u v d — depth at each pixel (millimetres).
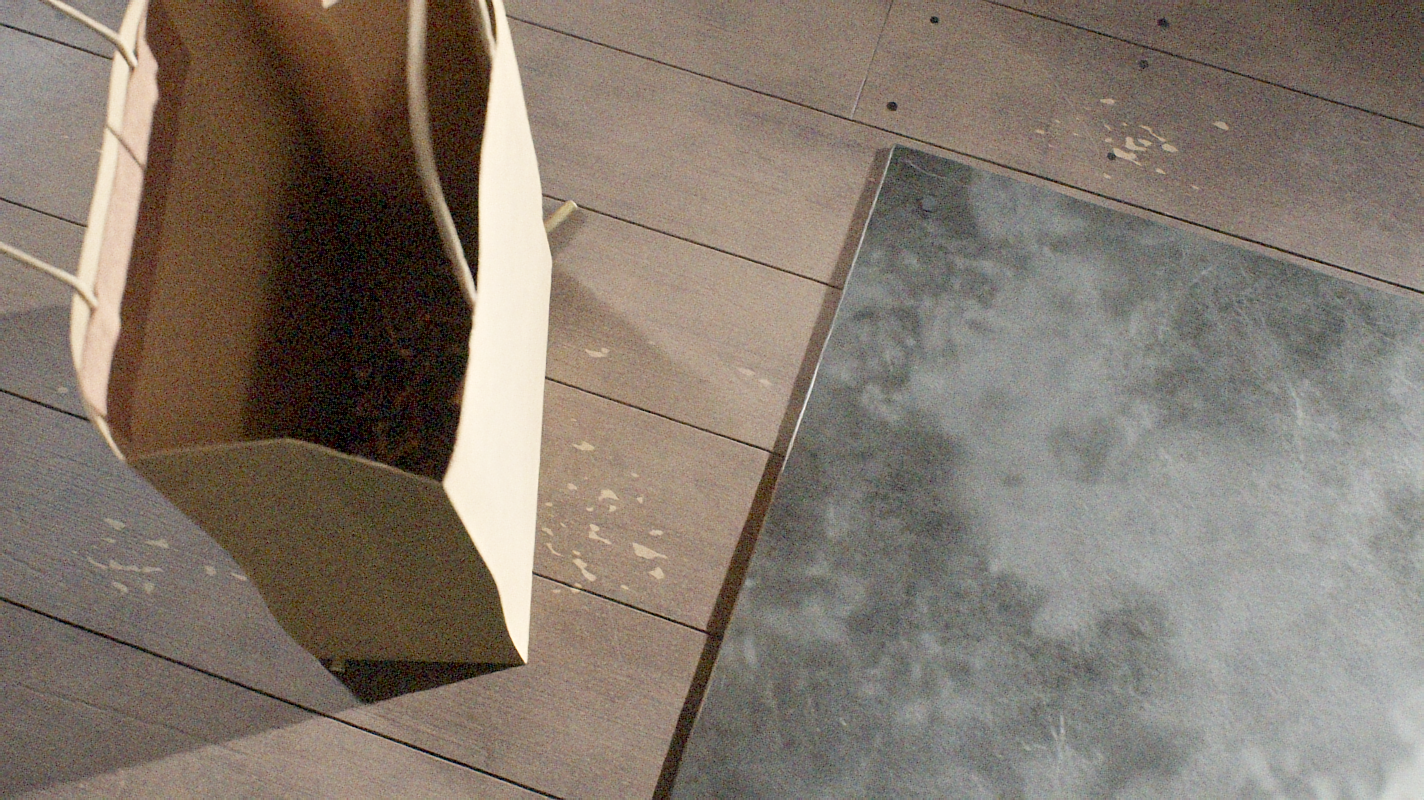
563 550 806
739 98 894
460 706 778
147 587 798
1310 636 786
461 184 745
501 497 590
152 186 579
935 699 775
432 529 564
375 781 766
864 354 837
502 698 779
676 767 768
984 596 792
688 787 761
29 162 880
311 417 772
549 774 767
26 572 801
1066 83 897
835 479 813
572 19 912
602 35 908
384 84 629
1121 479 813
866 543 802
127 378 560
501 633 715
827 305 851
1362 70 900
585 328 847
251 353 699
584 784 765
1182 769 764
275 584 655
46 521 810
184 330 617
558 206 871
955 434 822
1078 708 774
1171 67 901
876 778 762
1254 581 795
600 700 779
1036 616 789
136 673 783
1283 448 819
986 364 835
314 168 752
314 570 646
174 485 527
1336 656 782
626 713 777
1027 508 808
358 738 773
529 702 779
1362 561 799
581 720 776
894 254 856
